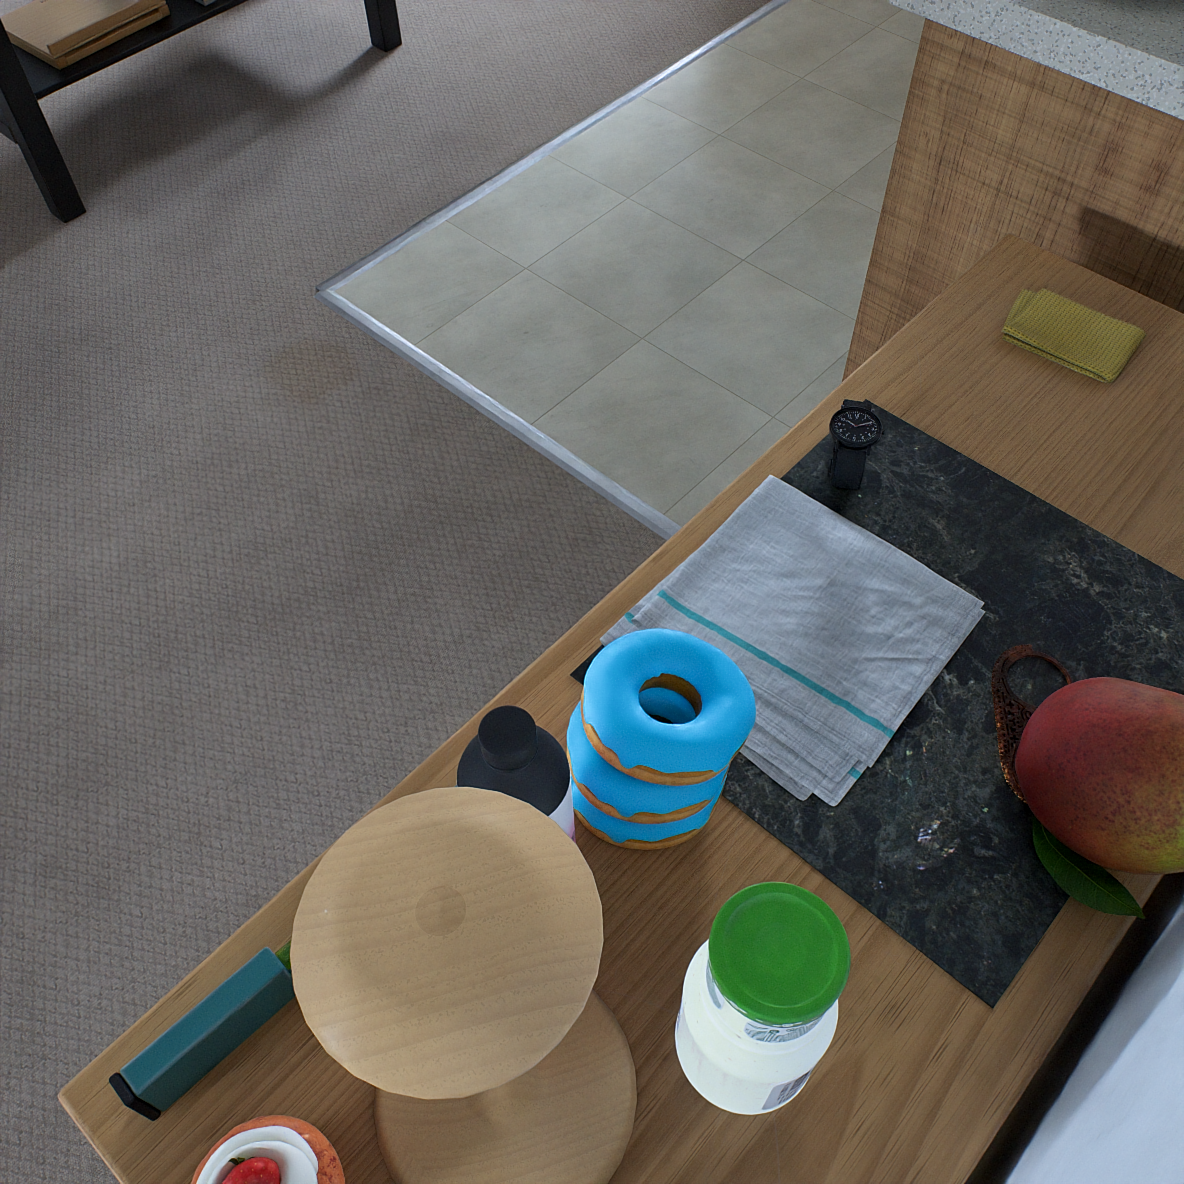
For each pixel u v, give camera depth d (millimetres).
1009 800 687
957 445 860
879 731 711
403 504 1850
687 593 774
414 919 365
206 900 1461
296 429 1952
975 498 828
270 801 1541
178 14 2365
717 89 2560
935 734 714
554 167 2392
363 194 2346
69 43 2233
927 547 802
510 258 2217
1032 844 670
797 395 1985
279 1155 519
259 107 2541
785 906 487
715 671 630
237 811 1533
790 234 2250
